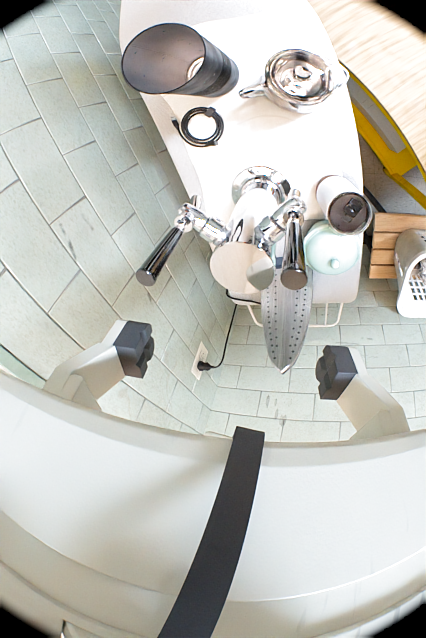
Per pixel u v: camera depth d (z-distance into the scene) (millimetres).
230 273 271
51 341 297
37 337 274
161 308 571
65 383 61
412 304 697
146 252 514
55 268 302
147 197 504
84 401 64
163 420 560
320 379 88
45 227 275
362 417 67
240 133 317
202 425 762
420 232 589
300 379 781
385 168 753
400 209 904
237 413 784
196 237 739
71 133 271
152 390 528
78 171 312
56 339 306
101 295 399
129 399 454
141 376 88
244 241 232
